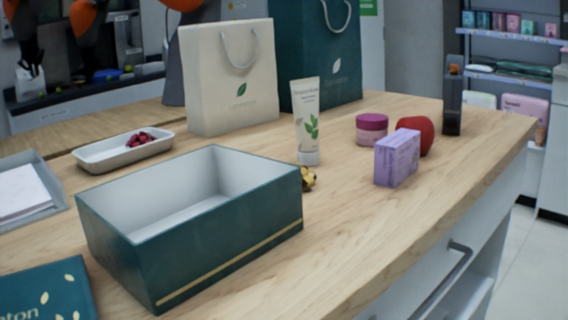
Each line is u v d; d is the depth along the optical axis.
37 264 0.377
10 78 1.473
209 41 0.761
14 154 0.804
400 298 0.452
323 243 0.419
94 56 1.547
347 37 0.992
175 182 0.479
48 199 0.504
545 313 1.330
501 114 0.899
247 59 0.828
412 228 0.435
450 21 2.491
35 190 0.537
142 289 0.308
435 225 0.445
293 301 0.332
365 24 2.228
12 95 1.488
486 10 2.364
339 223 0.457
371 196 0.519
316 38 0.903
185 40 0.784
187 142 0.786
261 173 0.466
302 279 0.362
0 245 0.409
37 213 0.499
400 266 0.398
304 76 0.902
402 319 0.478
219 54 0.781
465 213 0.563
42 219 0.482
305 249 0.410
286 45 0.913
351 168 0.615
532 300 1.425
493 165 0.594
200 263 0.340
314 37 0.897
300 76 0.910
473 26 2.285
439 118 0.873
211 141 0.783
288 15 0.884
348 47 1.004
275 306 0.327
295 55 0.904
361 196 0.521
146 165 0.672
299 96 0.593
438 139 0.730
